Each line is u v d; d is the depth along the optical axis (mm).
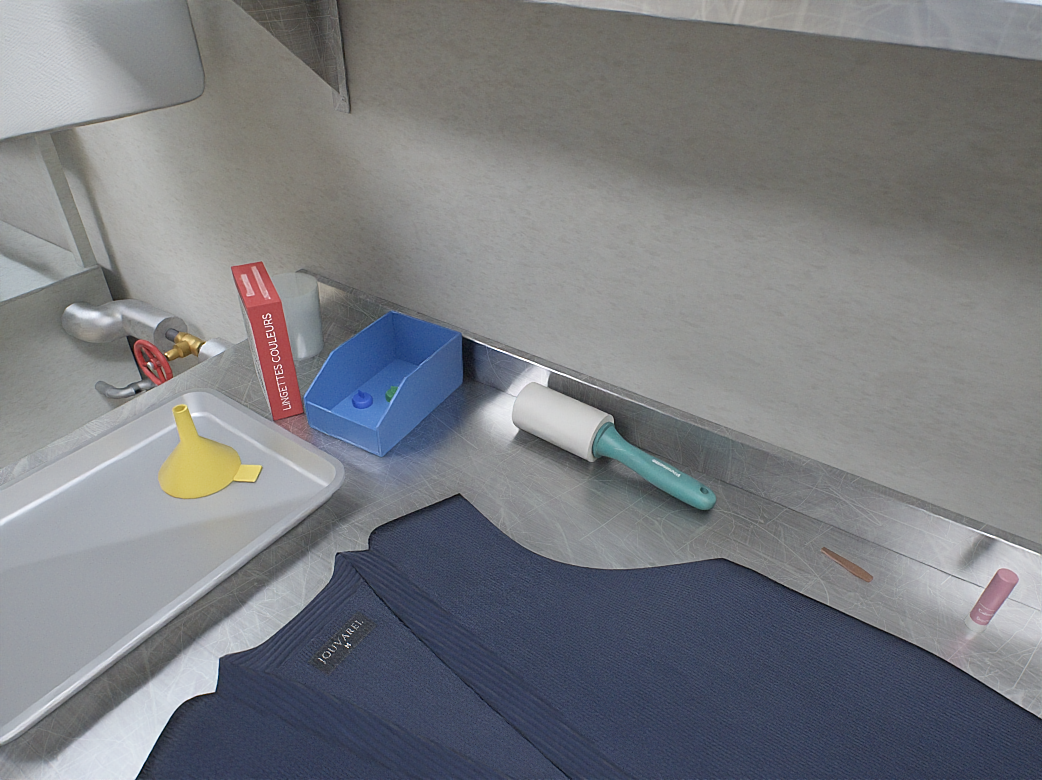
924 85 492
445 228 807
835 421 657
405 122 762
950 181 512
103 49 720
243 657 557
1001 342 546
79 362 1301
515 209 739
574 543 669
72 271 1247
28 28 665
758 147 574
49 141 1140
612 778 485
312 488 714
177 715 518
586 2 373
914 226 540
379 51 734
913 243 546
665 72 585
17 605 591
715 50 555
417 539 659
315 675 546
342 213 891
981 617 591
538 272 764
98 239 1292
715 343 687
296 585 620
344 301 949
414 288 886
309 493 709
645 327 723
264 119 884
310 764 487
